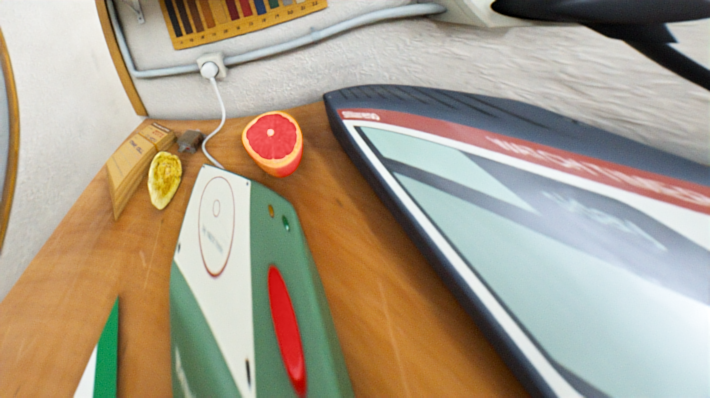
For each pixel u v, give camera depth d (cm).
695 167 18.1
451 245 16.2
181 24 45.3
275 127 26.8
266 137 25.4
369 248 18.9
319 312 15.1
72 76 107.9
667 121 26.9
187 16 44.3
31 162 86.5
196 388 15.9
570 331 15.2
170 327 17.6
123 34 53.0
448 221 16.5
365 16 30.0
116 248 24.5
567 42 27.1
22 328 25.1
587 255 16.1
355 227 19.6
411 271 18.4
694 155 27.0
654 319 15.4
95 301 22.8
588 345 15.0
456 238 16.2
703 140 26.8
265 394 14.2
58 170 92.6
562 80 27.5
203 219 18.8
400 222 18.7
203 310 16.1
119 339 20.5
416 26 29.4
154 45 49.3
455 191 17.1
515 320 15.3
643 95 26.9
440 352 16.9
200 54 45.0
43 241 90.3
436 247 16.2
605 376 14.8
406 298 17.8
